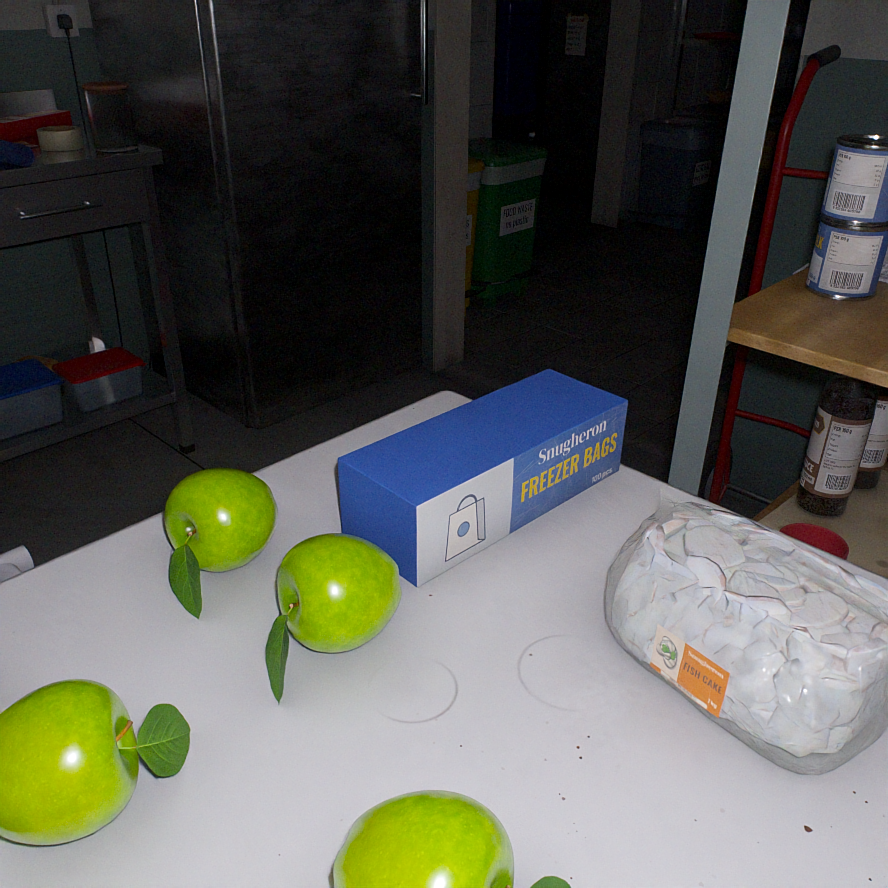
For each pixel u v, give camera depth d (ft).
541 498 2.181
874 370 2.517
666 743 1.564
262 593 1.931
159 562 2.029
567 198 16.952
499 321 11.302
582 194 16.667
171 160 7.609
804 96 5.477
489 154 10.711
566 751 1.546
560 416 2.221
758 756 1.540
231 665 1.729
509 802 1.449
